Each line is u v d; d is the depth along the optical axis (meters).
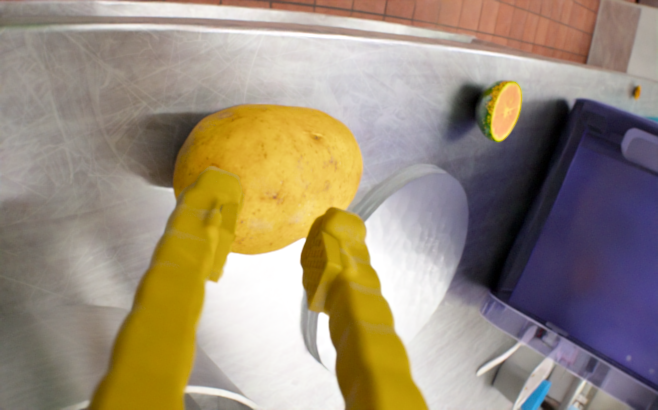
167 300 0.102
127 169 0.227
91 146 0.210
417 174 0.388
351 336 0.120
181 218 0.141
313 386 0.425
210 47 0.232
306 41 0.271
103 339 0.218
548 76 0.519
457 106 0.406
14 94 0.177
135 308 0.096
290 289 0.348
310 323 0.371
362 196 0.363
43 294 0.219
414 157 0.390
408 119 0.365
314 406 0.442
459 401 0.780
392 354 0.115
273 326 0.351
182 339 0.091
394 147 0.366
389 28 1.281
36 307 0.219
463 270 0.551
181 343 0.090
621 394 3.041
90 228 0.225
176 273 0.113
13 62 0.172
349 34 0.293
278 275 0.333
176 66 0.224
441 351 0.611
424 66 0.353
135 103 0.217
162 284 0.106
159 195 0.246
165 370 0.082
